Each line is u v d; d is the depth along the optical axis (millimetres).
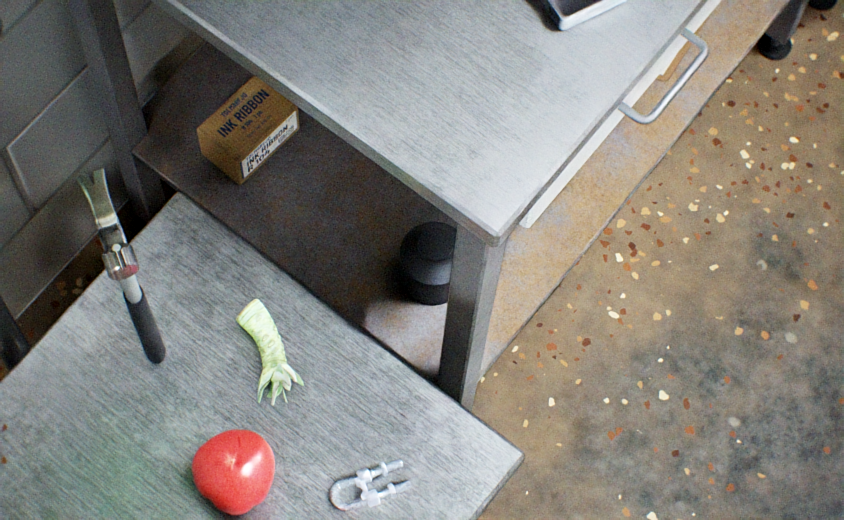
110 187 2389
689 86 2240
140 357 1720
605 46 1565
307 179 2163
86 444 1680
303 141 2185
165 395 1704
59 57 2005
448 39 1562
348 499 1667
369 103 1531
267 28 1560
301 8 1571
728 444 2350
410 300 2100
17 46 1898
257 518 1656
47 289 2409
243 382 1713
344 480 1663
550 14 1570
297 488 1670
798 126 2563
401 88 1539
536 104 1537
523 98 1539
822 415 2372
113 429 1687
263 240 2126
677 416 2364
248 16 1565
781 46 2607
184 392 1706
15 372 1708
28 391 1700
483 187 1501
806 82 2596
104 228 1433
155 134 2182
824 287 2454
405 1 1578
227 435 1638
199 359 1722
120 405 1698
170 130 2185
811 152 2545
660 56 1599
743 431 2358
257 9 1569
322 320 1744
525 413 2359
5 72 1913
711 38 2272
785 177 2526
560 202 2162
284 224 2136
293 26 1562
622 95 1558
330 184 2161
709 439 2352
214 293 1752
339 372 1721
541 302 2107
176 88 2211
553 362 2391
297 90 1537
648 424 2358
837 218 2501
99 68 1967
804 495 2322
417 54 1554
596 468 2329
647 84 1704
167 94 2207
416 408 1709
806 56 2616
